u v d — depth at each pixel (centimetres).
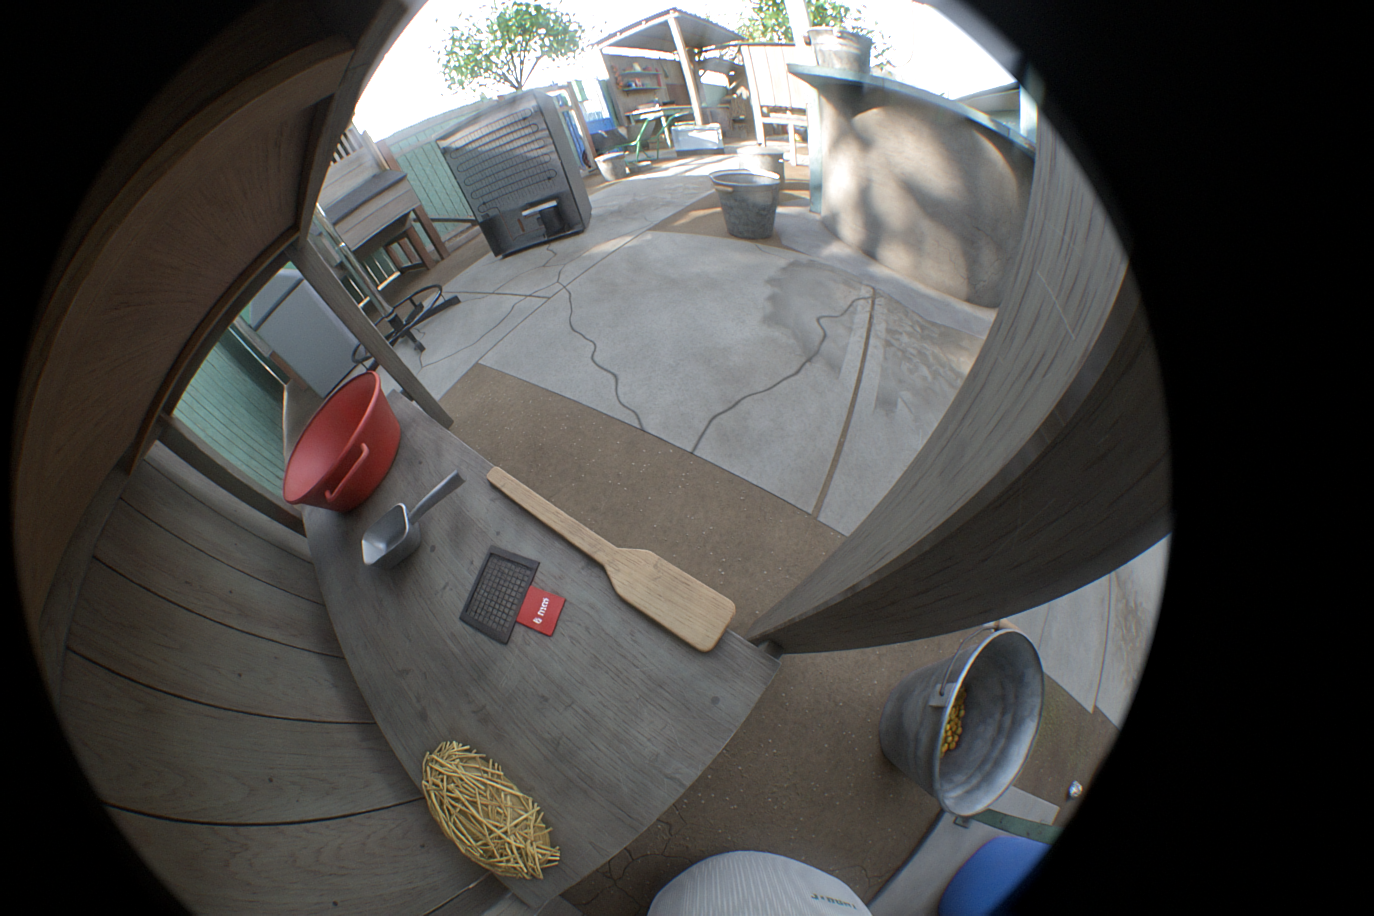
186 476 35.4
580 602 33.8
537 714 28.7
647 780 22.6
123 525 13.2
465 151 99.2
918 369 53.1
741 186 81.1
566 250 136.2
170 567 21.3
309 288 107.3
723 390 66.8
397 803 28.5
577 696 28.8
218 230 7.9
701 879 19.3
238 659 25.6
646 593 31.1
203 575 28.4
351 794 23.9
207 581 28.7
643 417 69.2
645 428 67.6
